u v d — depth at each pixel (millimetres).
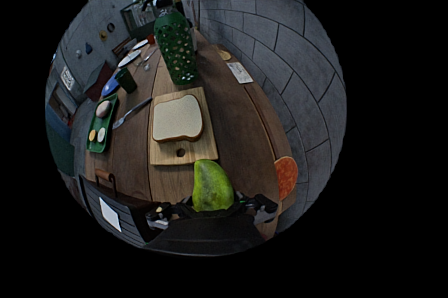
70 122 1865
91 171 174
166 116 221
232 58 895
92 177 158
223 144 209
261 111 522
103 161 206
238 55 954
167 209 83
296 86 337
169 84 345
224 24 939
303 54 207
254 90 637
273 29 330
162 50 228
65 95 1365
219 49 1038
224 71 342
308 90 249
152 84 365
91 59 1326
